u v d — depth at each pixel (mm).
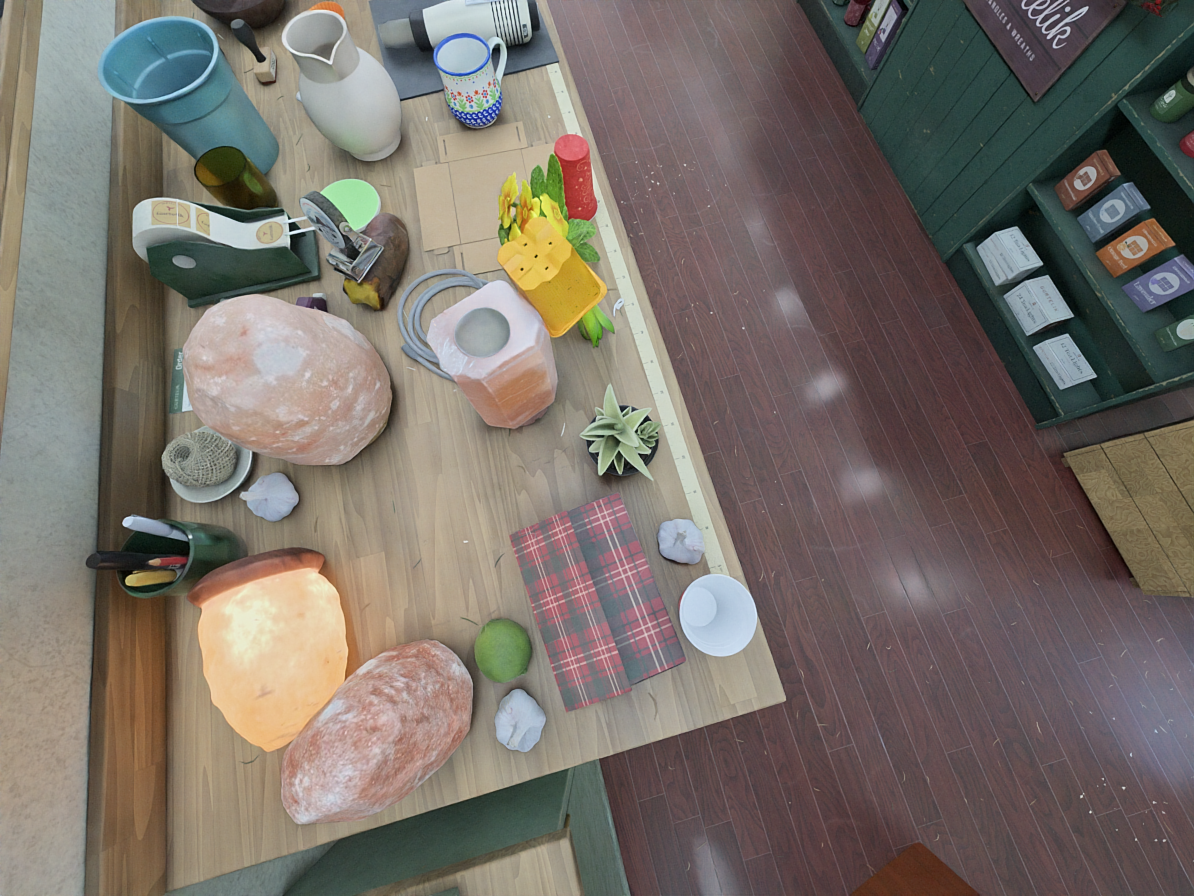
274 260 677
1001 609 1410
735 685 557
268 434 486
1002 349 1619
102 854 462
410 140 800
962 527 1479
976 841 1249
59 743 468
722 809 1279
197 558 522
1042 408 1537
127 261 671
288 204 766
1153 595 1414
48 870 436
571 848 568
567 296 482
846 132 1934
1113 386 1436
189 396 476
